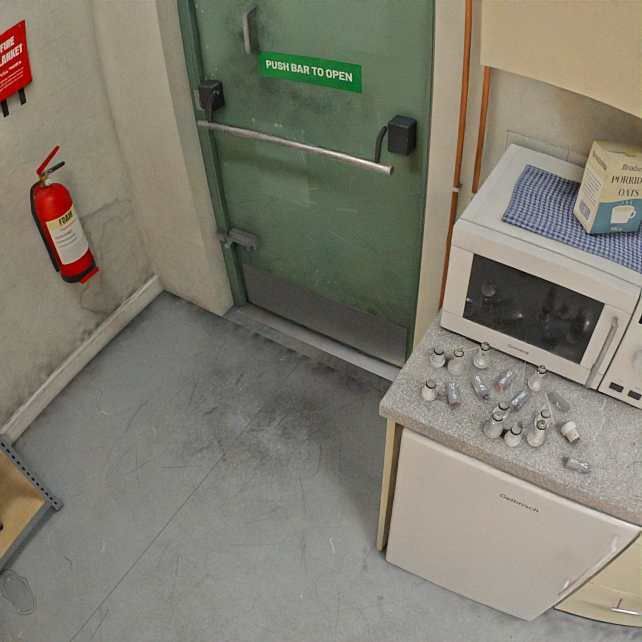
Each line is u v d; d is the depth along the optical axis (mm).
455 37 1086
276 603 1596
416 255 1728
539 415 962
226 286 2427
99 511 1825
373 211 1745
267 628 1534
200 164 1976
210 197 2103
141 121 1870
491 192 1022
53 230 1751
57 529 1759
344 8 1296
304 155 1741
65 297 2086
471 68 1121
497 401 1022
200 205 2069
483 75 1117
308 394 2168
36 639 1381
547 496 947
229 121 1813
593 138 1062
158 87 1701
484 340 1095
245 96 1697
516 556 1169
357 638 1501
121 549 1722
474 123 1216
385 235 1786
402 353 2141
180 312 2510
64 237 1789
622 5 563
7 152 1567
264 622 1549
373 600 1592
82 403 2168
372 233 1812
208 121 1716
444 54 1132
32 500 1734
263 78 1608
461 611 1538
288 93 1600
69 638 1431
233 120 1800
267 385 2207
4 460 1849
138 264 2413
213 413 2122
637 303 840
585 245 903
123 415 2124
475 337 1104
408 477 1177
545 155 1122
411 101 1400
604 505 863
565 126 1085
